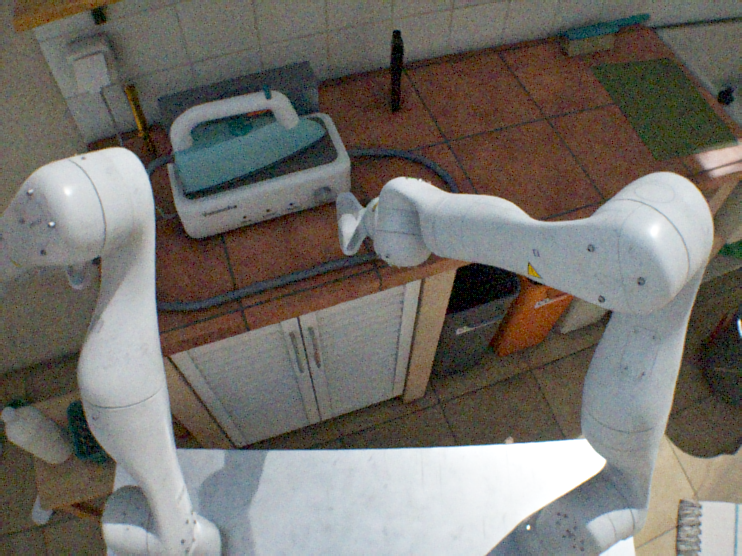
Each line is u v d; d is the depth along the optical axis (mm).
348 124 1256
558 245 463
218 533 887
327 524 957
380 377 1615
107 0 785
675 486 1710
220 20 1103
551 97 1325
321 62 1286
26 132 1138
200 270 1057
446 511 973
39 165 1224
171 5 1034
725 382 1804
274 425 1640
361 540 944
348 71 1336
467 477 1004
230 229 1087
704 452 1767
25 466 1682
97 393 539
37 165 1221
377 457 1020
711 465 1743
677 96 1353
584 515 662
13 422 1099
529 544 864
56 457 1262
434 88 1325
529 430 1808
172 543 642
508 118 1281
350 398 1658
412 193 649
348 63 1316
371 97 1303
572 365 1926
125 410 551
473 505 979
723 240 1627
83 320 1768
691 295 478
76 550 1561
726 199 1468
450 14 1292
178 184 1032
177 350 1008
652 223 404
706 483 1712
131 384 546
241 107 943
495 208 548
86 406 556
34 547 1552
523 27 1399
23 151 1174
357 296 1077
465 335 1617
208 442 1531
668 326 500
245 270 1059
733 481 1713
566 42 1422
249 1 1091
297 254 1080
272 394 1442
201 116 928
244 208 1052
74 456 1310
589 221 435
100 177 466
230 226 1079
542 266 491
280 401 1502
